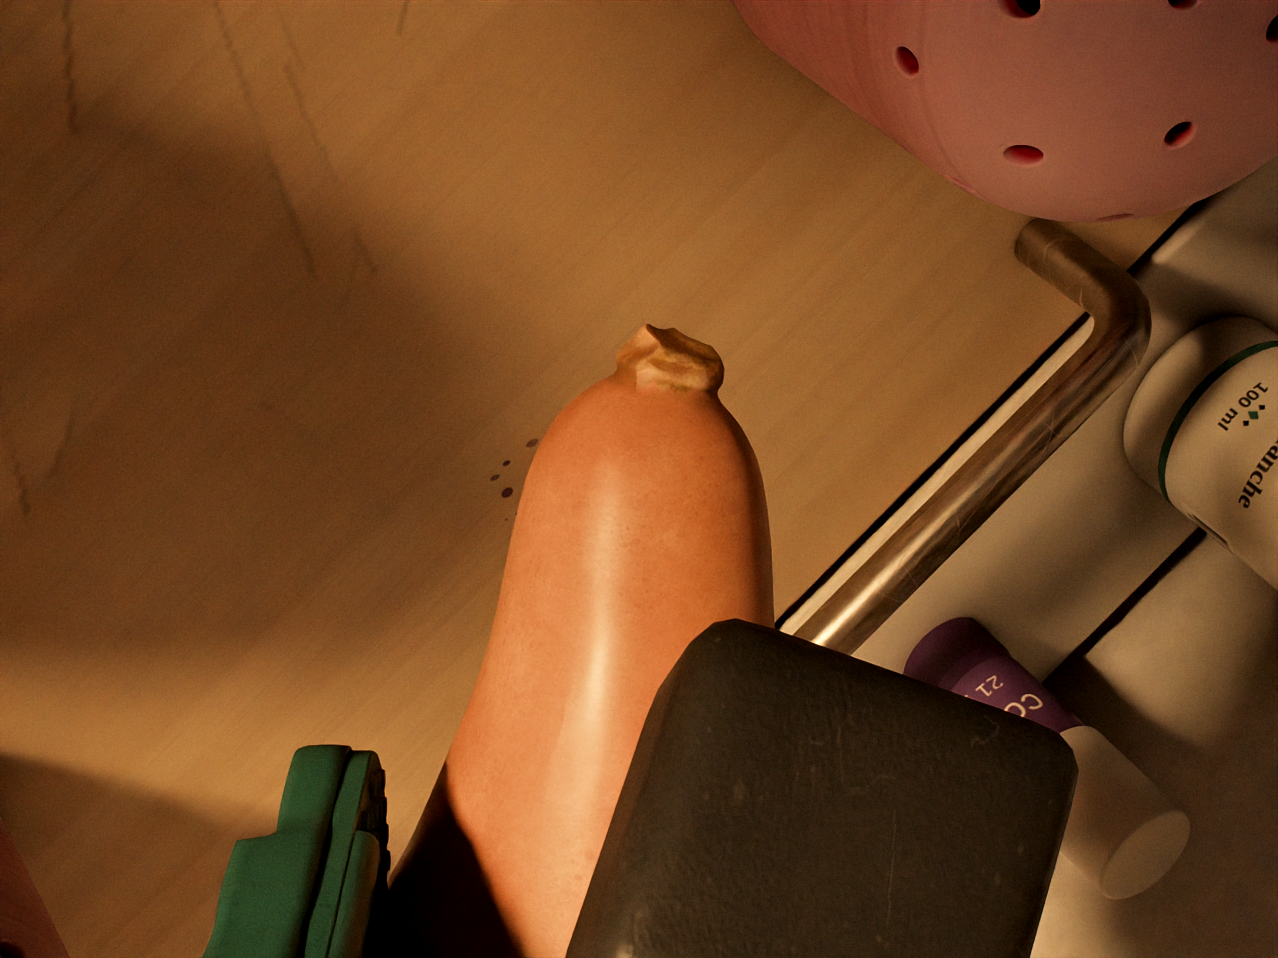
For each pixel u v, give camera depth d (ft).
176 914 1.556
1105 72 1.152
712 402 0.957
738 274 1.500
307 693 1.505
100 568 1.358
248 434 1.361
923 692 0.424
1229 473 1.709
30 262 1.220
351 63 1.257
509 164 1.352
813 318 1.561
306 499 1.413
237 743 1.497
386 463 1.431
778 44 1.349
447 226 1.353
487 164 1.343
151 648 1.413
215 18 1.198
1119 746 1.943
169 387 1.312
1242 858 1.839
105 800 1.464
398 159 1.308
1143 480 1.870
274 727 1.507
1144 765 1.922
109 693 1.416
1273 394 1.710
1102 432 1.805
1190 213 1.728
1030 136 1.188
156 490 1.348
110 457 1.318
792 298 1.539
